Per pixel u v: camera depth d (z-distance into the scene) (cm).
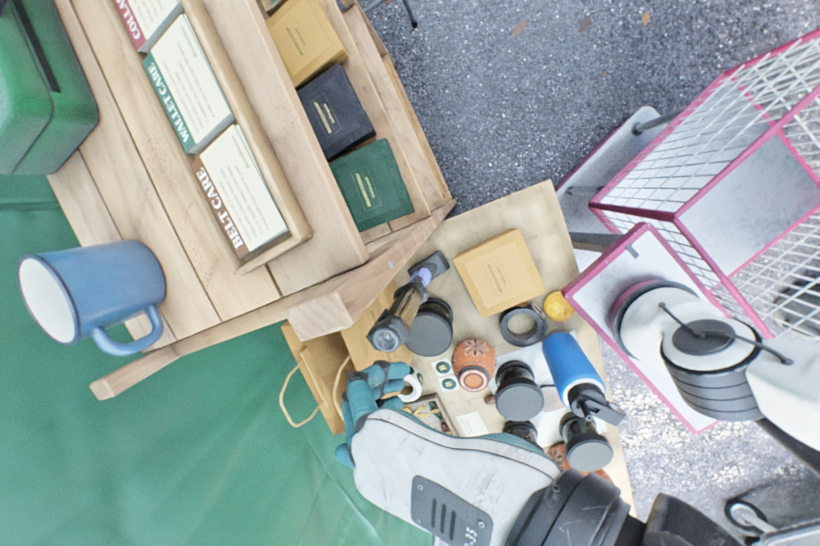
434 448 12.6
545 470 10.6
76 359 33.4
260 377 60.7
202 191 20.6
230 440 48.5
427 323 60.8
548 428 74.7
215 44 17.4
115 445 34.2
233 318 27.5
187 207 23.0
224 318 25.5
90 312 19.6
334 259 21.0
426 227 43.4
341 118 48.6
